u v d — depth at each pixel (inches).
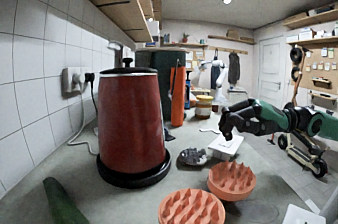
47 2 9.70
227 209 7.74
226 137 11.77
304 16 48.99
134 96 9.26
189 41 122.00
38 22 9.41
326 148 41.98
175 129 21.77
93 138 17.73
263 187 9.12
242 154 14.44
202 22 117.35
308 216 4.20
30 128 10.05
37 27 9.48
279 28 80.71
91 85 20.54
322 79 48.72
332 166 39.98
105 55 29.77
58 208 5.17
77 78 16.61
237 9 80.84
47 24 10.83
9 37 6.47
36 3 8.25
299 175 47.86
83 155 13.63
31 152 9.83
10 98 7.58
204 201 6.53
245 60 126.63
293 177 47.93
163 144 11.89
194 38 117.16
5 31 5.90
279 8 61.49
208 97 26.18
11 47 6.95
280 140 75.48
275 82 96.00
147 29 41.71
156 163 10.99
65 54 15.47
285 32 75.05
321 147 49.93
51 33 11.89
